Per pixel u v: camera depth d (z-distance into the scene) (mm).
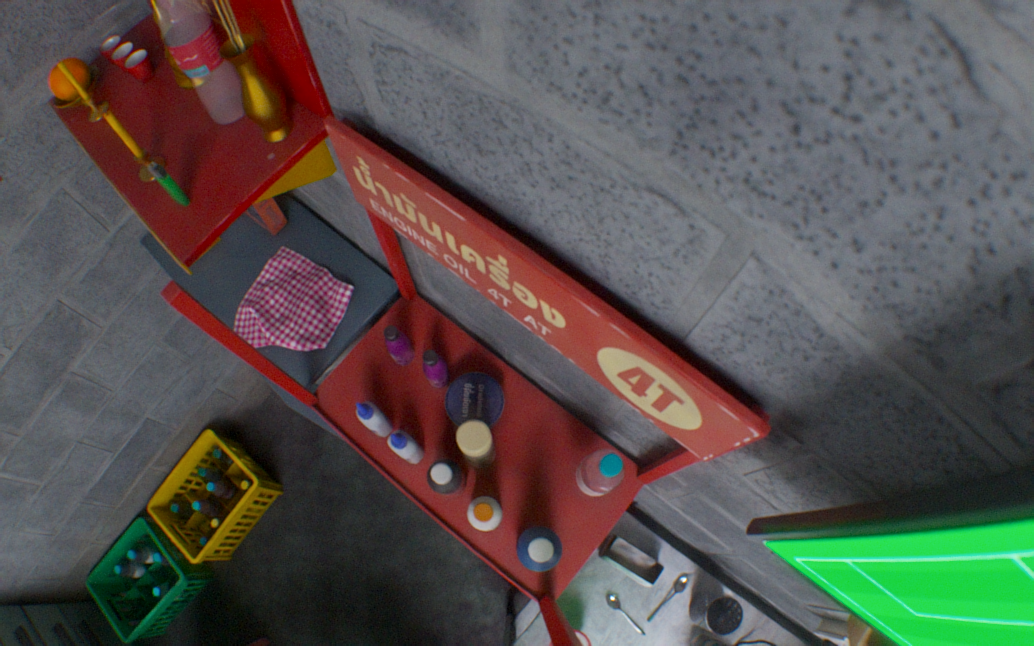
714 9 229
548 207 494
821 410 436
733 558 1069
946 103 180
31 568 1305
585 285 567
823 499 561
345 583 1866
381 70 487
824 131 241
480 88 412
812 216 290
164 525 1670
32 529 1244
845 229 278
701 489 846
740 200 323
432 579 1882
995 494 195
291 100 671
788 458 553
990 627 265
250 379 1932
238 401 1942
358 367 998
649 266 457
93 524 1519
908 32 170
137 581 1748
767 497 682
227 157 637
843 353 360
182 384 1594
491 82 401
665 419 593
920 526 253
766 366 449
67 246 956
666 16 252
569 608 1173
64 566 1462
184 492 1852
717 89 269
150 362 1408
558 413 972
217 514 1837
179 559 1700
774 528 436
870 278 290
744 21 224
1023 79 145
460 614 1838
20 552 1228
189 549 1672
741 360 471
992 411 281
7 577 1207
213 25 536
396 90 501
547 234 537
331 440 2059
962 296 244
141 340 1329
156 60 720
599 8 275
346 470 2019
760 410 486
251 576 1858
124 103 686
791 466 558
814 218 290
